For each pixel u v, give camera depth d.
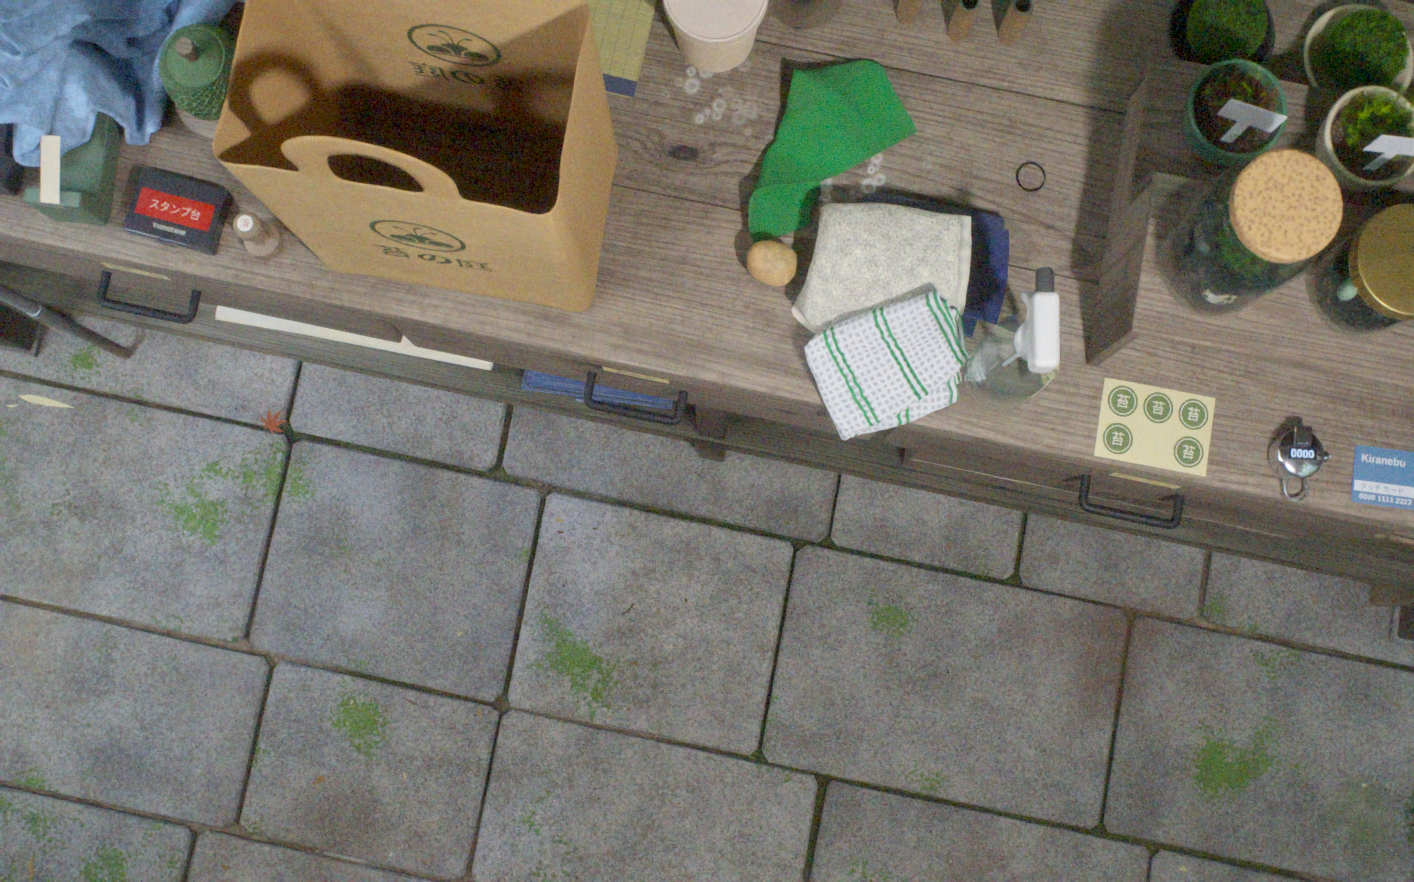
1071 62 1.432
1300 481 1.377
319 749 2.168
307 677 2.182
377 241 1.258
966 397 1.387
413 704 2.177
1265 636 2.206
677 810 2.156
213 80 1.335
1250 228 1.061
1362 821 2.154
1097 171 1.417
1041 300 1.181
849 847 2.149
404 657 2.186
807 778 2.162
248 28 1.114
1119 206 1.374
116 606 2.196
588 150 1.222
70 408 2.236
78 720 2.173
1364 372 1.217
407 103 1.410
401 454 2.244
